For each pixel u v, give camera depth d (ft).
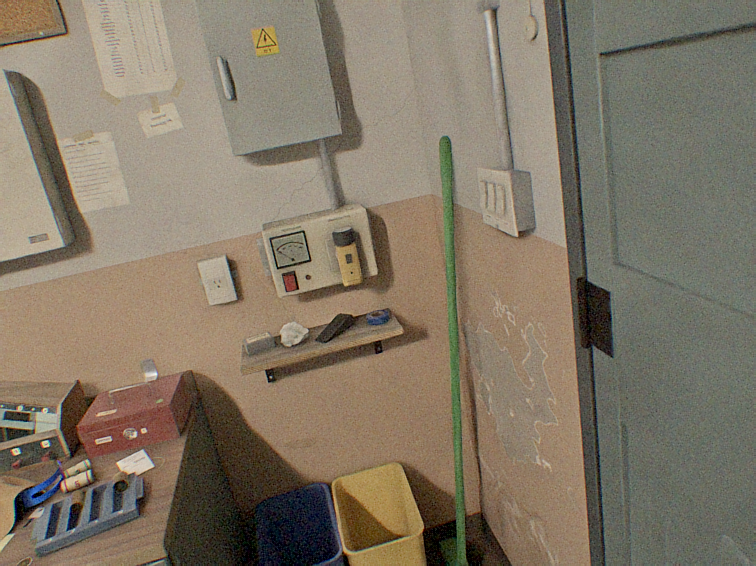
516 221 2.817
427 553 5.629
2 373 4.243
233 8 3.665
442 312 4.956
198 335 4.516
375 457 5.191
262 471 4.966
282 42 3.788
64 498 3.268
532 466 3.784
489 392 4.374
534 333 3.217
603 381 2.577
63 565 2.803
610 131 2.133
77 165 3.986
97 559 2.807
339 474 5.152
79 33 3.777
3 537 3.092
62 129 3.908
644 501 2.528
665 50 1.748
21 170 3.664
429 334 4.983
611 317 2.378
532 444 3.670
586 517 3.089
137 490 3.224
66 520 3.059
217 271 4.287
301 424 4.931
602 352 2.525
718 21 1.479
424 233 4.725
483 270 3.833
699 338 1.863
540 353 3.187
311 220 4.146
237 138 3.884
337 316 4.571
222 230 4.344
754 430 1.704
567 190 2.462
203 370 4.602
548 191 2.644
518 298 3.331
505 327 3.671
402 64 4.324
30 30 3.681
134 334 4.398
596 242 2.359
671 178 1.867
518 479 4.160
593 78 2.098
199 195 4.238
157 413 3.782
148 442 3.828
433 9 3.563
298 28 3.787
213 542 3.829
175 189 4.187
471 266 4.072
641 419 2.336
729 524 1.971
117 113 3.963
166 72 3.958
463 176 3.776
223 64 3.741
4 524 3.175
